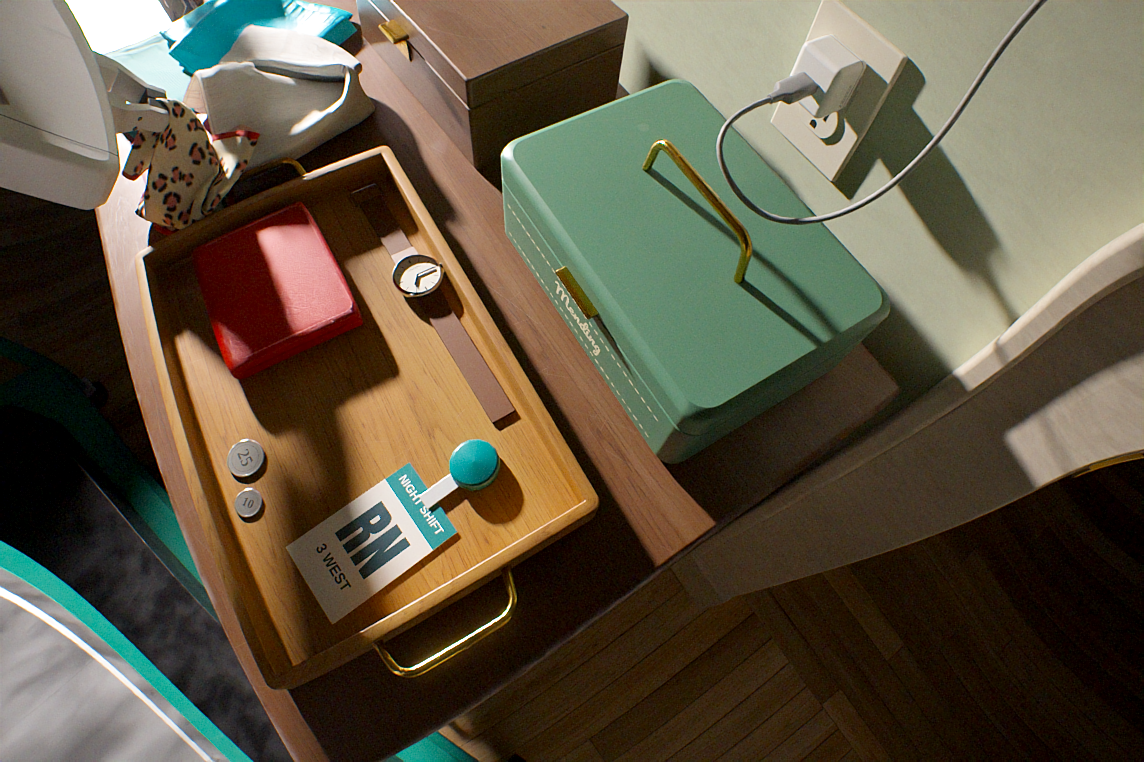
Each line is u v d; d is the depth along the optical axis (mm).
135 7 567
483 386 399
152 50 525
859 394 429
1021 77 276
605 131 405
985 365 362
